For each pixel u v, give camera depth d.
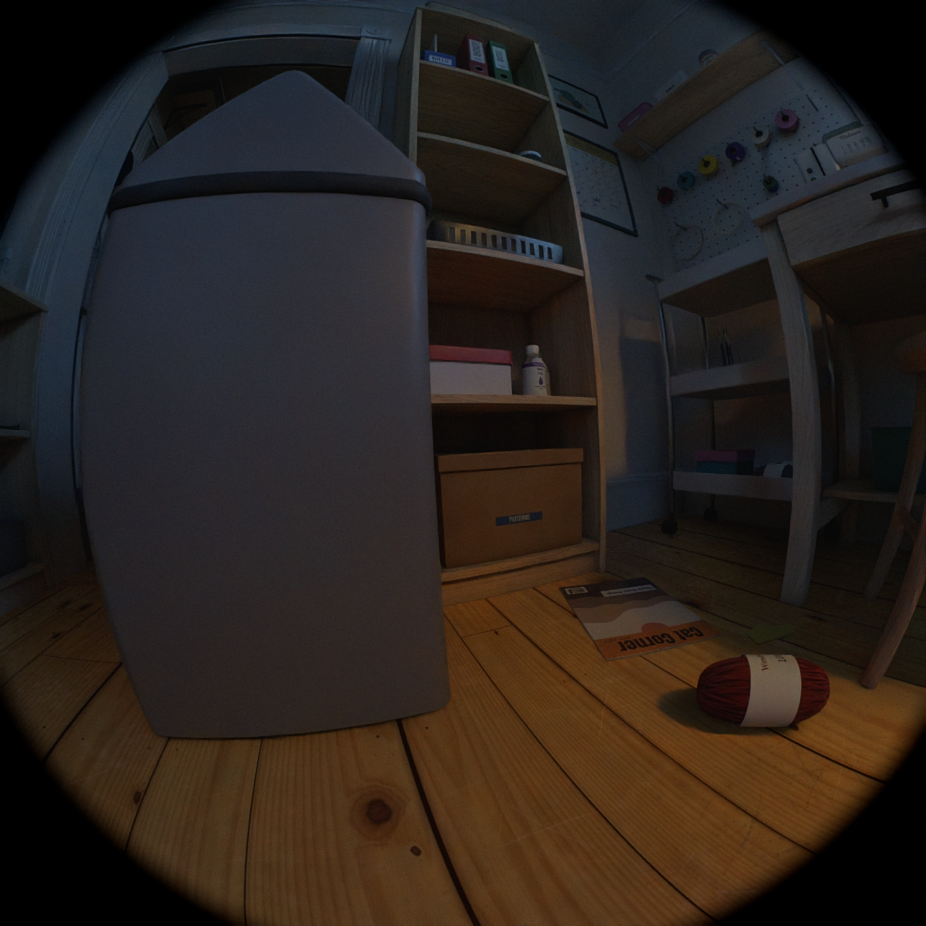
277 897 0.105
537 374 0.744
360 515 0.306
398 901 0.122
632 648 0.441
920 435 0.281
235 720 0.259
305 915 0.095
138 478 0.233
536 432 0.994
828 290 0.443
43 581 0.479
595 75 1.158
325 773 0.246
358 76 0.756
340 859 0.154
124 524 0.227
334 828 0.184
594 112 1.135
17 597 0.371
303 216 0.274
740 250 0.663
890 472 0.424
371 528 0.310
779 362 0.632
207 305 0.249
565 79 1.092
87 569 0.678
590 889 0.124
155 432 0.238
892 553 0.337
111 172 0.577
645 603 0.575
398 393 0.316
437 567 0.342
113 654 0.356
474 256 0.643
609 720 0.311
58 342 0.569
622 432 1.166
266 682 0.273
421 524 0.327
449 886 0.138
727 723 0.260
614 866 0.140
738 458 0.843
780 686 0.224
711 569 0.689
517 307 0.931
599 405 0.743
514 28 0.990
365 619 0.309
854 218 0.271
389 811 0.210
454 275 0.725
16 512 0.454
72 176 0.438
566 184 0.727
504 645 0.498
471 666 0.446
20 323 0.431
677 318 1.244
